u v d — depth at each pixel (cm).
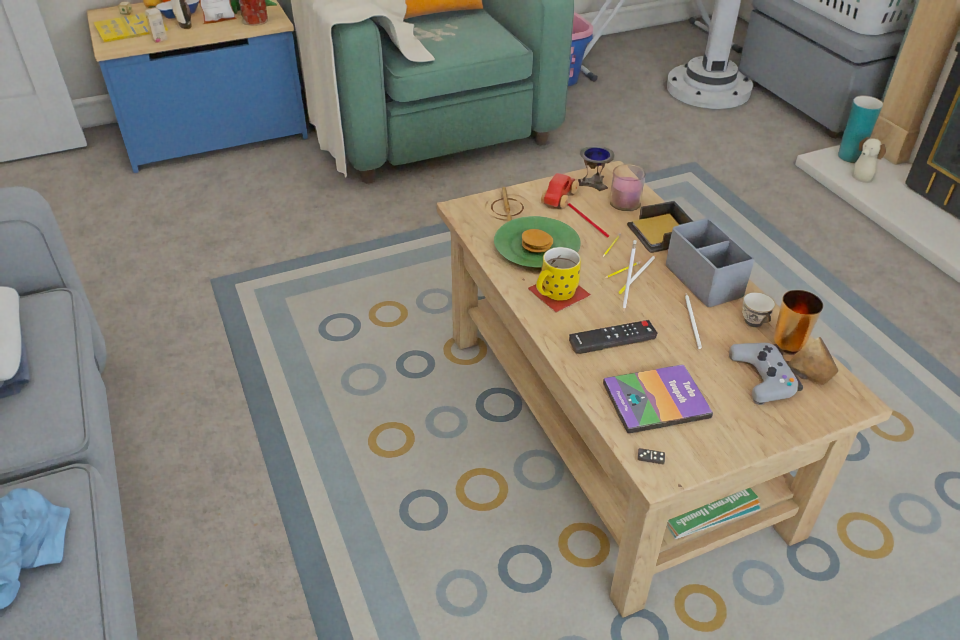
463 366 227.0
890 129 299.7
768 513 175.4
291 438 207.3
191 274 258.7
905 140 295.6
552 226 197.6
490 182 300.2
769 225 278.8
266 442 206.3
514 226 197.3
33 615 124.8
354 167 290.7
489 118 297.5
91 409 160.4
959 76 260.3
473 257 191.3
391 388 220.6
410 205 288.6
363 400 217.3
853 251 269.2
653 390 156.5
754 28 344.3
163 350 232.5
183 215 283.4
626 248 193.2
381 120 278.8
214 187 296.9
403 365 227.2
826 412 154.4
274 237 273.8
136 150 298.9
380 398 217.8
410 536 185.8
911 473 199.8
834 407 155.4
